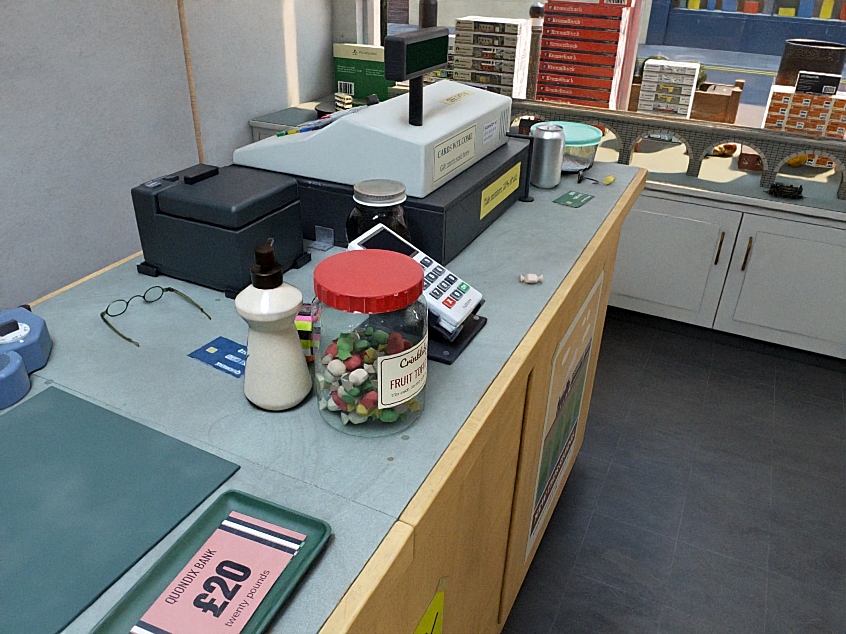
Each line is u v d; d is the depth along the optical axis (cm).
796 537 175.8
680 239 246.6
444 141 101.3
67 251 237.5
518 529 123.9
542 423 120.1
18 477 60.4
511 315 90.0
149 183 93.1
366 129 98.1
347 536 56.0
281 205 94.7
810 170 259.5
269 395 68.9
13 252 218.7
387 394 64.4
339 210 105.3
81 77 226.0
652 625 152.1
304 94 342.6
